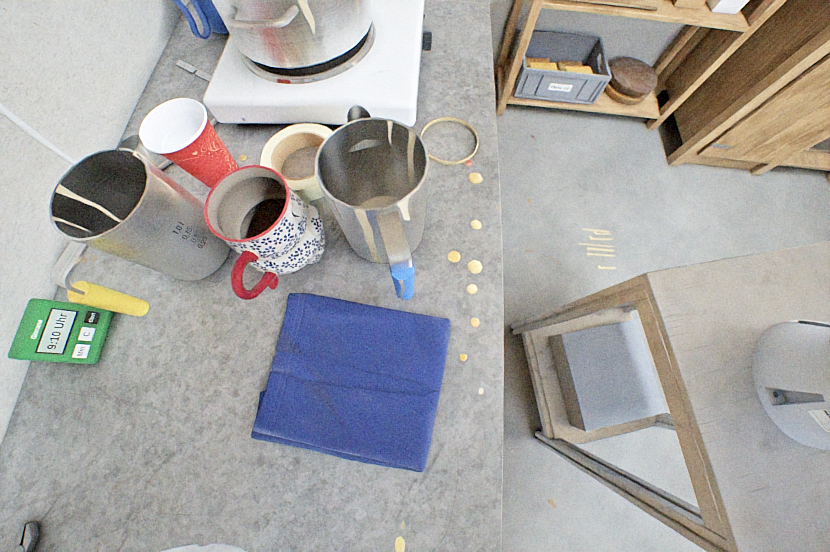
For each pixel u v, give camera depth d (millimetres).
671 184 1405
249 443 323
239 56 413
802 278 472
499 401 337
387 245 248
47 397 333
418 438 310
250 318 364
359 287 376
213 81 399
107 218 305
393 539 296
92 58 393
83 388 337
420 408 318
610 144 1470
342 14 339
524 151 1450
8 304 324
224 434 325
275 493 308
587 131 1493
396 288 300
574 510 1007
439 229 399
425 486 311
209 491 307
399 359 338
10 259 323
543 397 996
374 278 379
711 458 392
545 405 988
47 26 336
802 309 456
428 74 481
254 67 397
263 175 298
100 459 314
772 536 362
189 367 346
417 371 329
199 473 312
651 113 1411
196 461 316
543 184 1395
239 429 327
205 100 391
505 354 1171
